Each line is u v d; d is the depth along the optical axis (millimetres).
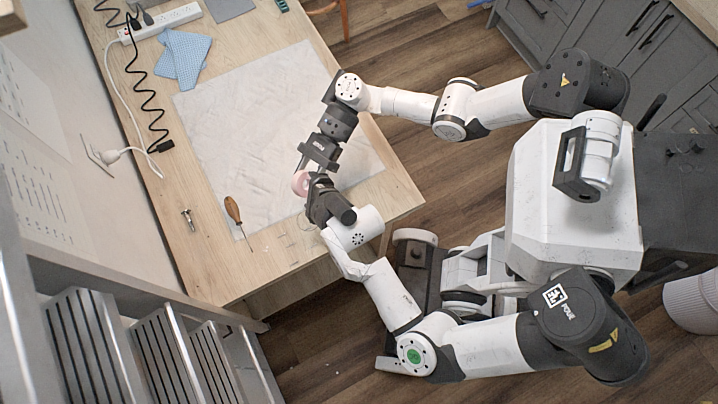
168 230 1250
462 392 1835
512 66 2460
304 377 1851
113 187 1065
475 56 2483
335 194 912
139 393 508
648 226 650
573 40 2015
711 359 1893
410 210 1286
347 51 2488
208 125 1378
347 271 847
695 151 681
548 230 673
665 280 767
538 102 808
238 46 1495
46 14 1217
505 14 2353
